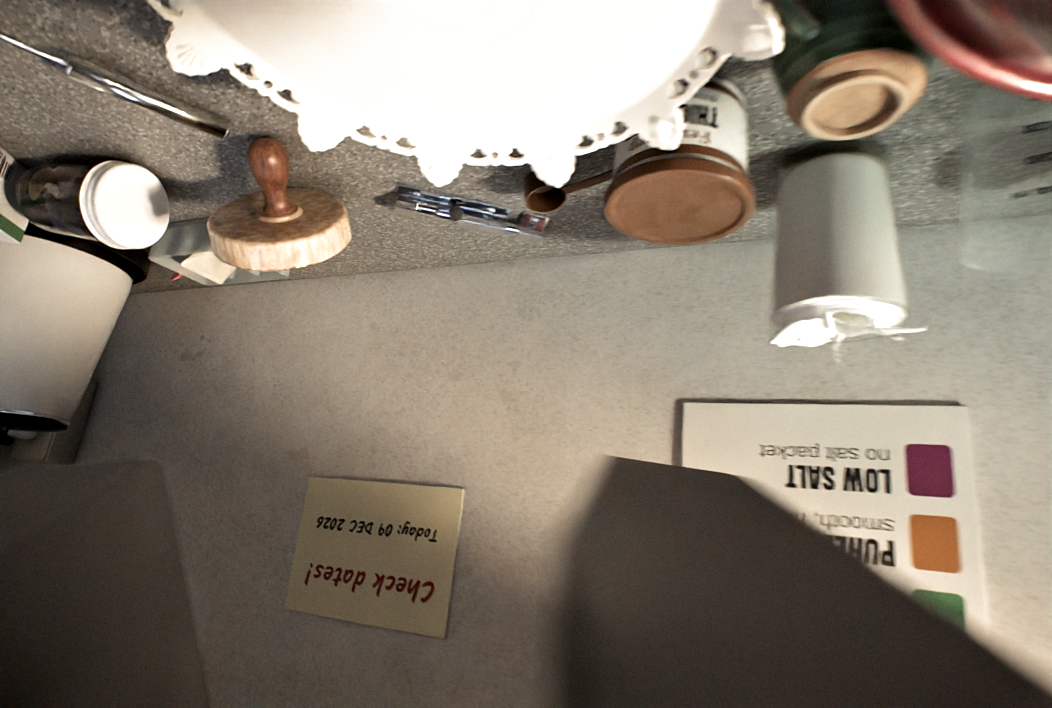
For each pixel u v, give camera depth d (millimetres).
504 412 626
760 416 528
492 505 602
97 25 388
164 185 577
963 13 220
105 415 866
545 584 561
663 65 291
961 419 471
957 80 361
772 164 454
